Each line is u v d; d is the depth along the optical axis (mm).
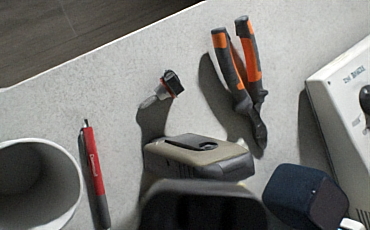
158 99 441
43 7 1067
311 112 591
